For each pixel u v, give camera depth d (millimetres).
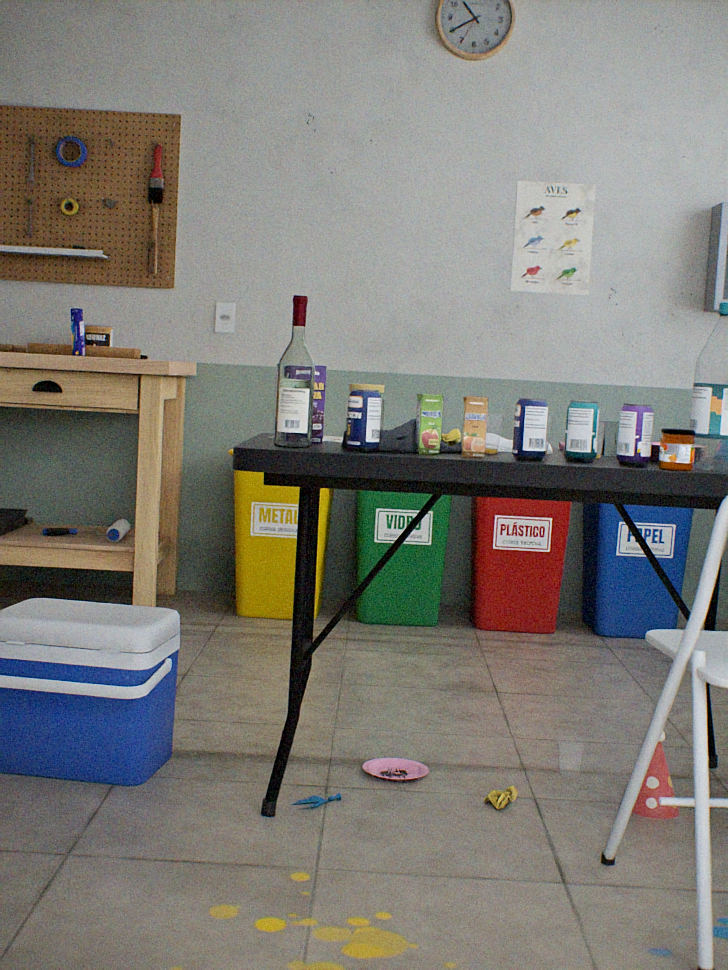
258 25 4745
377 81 4758
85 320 4852
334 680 3625
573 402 2497
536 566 4418
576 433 2487
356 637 4229
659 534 4407
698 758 1969
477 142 4774
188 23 4747
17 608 2737
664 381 4846
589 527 4595
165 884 2146
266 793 2505
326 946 1947
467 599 4931
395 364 4853
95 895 2087
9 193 4790
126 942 1925
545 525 4396
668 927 2082
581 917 2103
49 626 2621
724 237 4646
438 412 2493
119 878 2161
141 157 4771
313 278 4827
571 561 4913
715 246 4696
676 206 4786
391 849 2359
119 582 4942
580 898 2181
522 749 3045
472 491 2442
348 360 4853
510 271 4815
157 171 4751
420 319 4836
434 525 4418
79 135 4767
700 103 4751
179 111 4777
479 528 4418
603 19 4727
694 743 1980
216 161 4792
